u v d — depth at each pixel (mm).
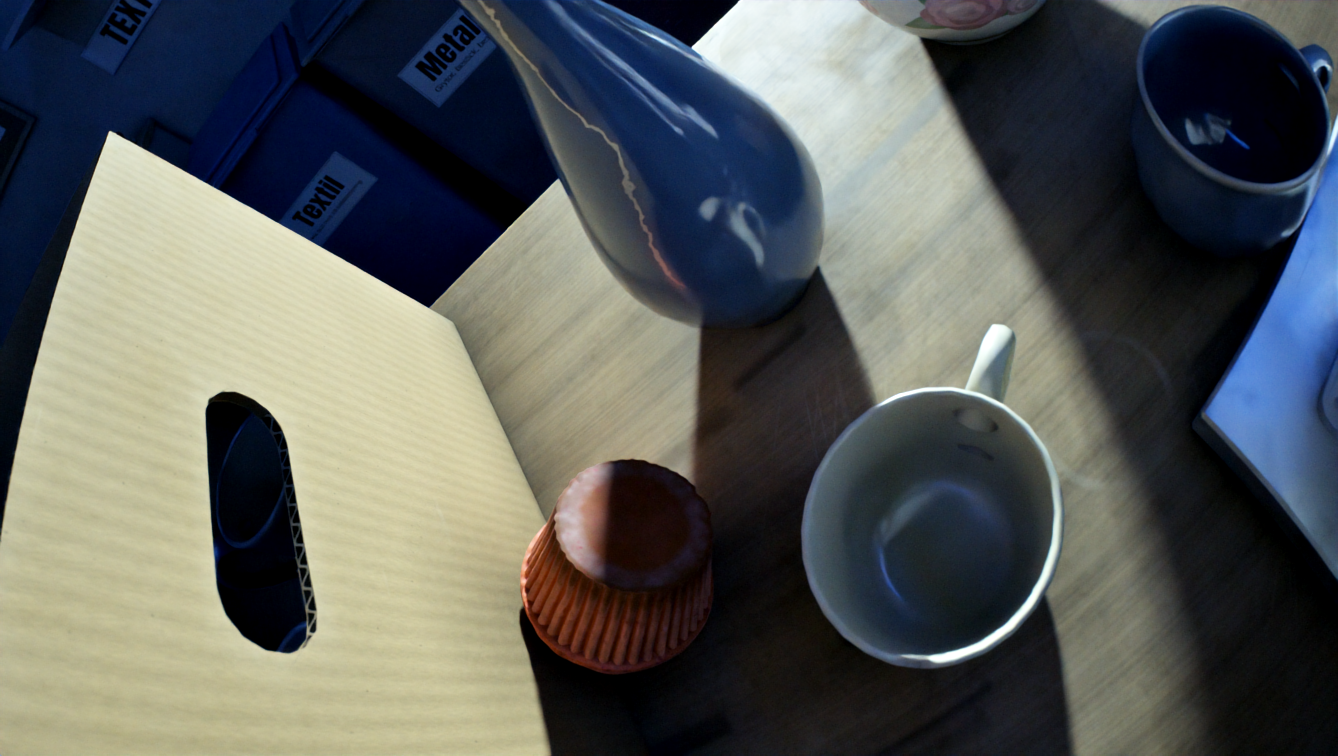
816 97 281
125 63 1627
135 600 134
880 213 239
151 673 123
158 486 163
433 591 215
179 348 210
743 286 213
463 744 170
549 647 222
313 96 1311
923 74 237
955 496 179
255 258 292
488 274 418
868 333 229
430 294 1789
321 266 338
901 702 170
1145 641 112
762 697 208
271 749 130
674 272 215
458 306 429
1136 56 153
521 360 369
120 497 151
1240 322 109
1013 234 191
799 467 233
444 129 1459
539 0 160
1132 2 154
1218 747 76
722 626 232
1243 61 91
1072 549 144
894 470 189
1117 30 160
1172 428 126
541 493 324
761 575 228
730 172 189
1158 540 120
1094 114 168
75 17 1487
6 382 346
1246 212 89
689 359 290
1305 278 81
